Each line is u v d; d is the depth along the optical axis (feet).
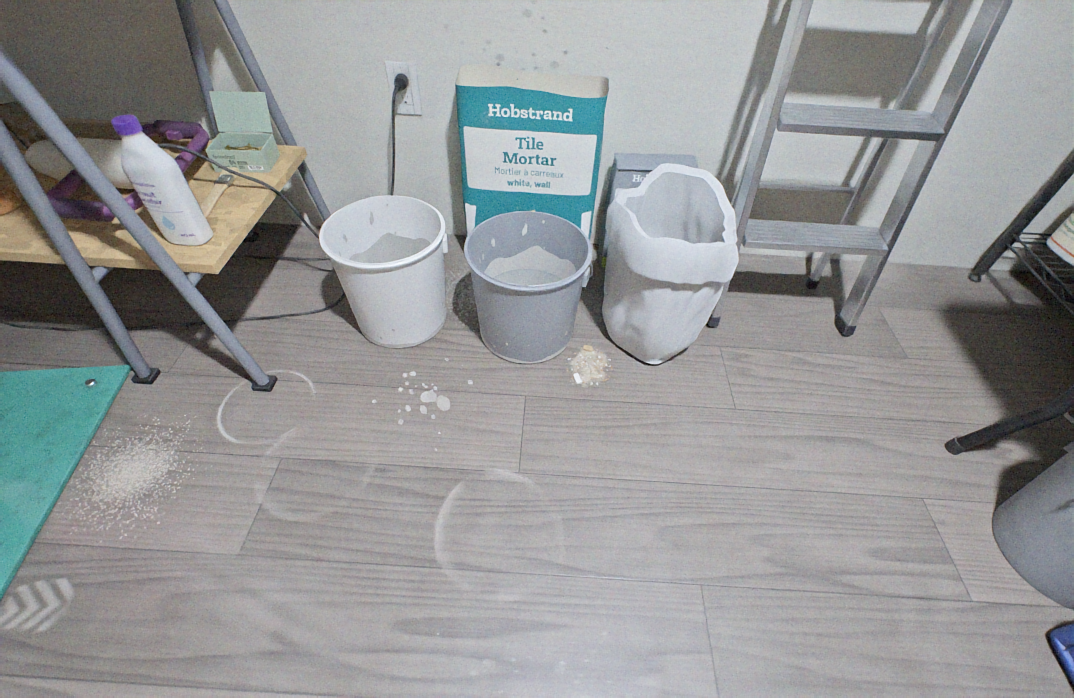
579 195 3.917
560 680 2.413
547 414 3.442
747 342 3.988
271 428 3.274
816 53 3.517
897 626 2.639
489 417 3.405
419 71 3.723
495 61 3.650
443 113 3.942
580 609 2.627
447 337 3.883
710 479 3.165
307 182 4.100
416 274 3.313
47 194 2.879
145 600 2.566
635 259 3.041
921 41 3.435
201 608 2.553
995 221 4.415
